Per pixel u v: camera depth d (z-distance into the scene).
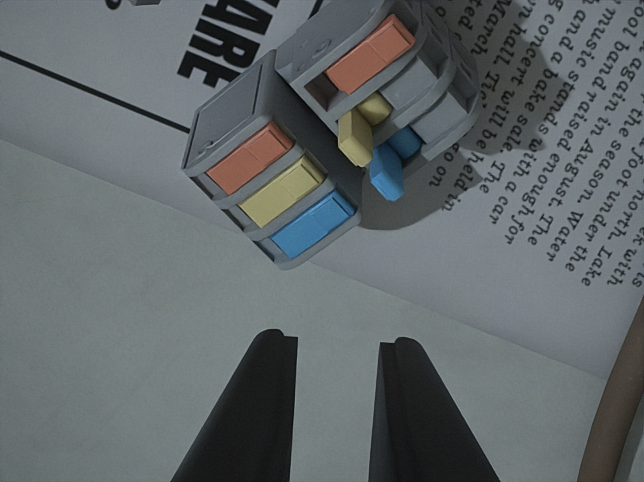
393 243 0.214
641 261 0.216
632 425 0.230
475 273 0.217
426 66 0.181
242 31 0.198
